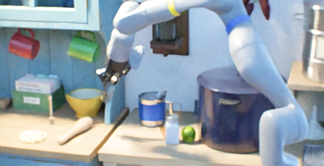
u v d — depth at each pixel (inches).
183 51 102.30
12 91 106.25
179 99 105.64
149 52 104.49
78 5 92.85
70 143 94.12
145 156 90.01
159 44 98.97
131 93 107.28
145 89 106.50
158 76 105.33
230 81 89.51
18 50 99.63
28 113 105.18
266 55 70.03
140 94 100.85
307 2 88.12
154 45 98.71
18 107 106.79
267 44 99.67
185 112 104.93
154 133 97.24
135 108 106.82
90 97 105.75
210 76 92.04
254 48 70.03
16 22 95.93
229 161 88.04
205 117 91.25
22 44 99.35
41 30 106.75
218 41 101.34
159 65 104.74
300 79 90.12
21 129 99.03
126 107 107.28
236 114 88.33
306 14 88.28
